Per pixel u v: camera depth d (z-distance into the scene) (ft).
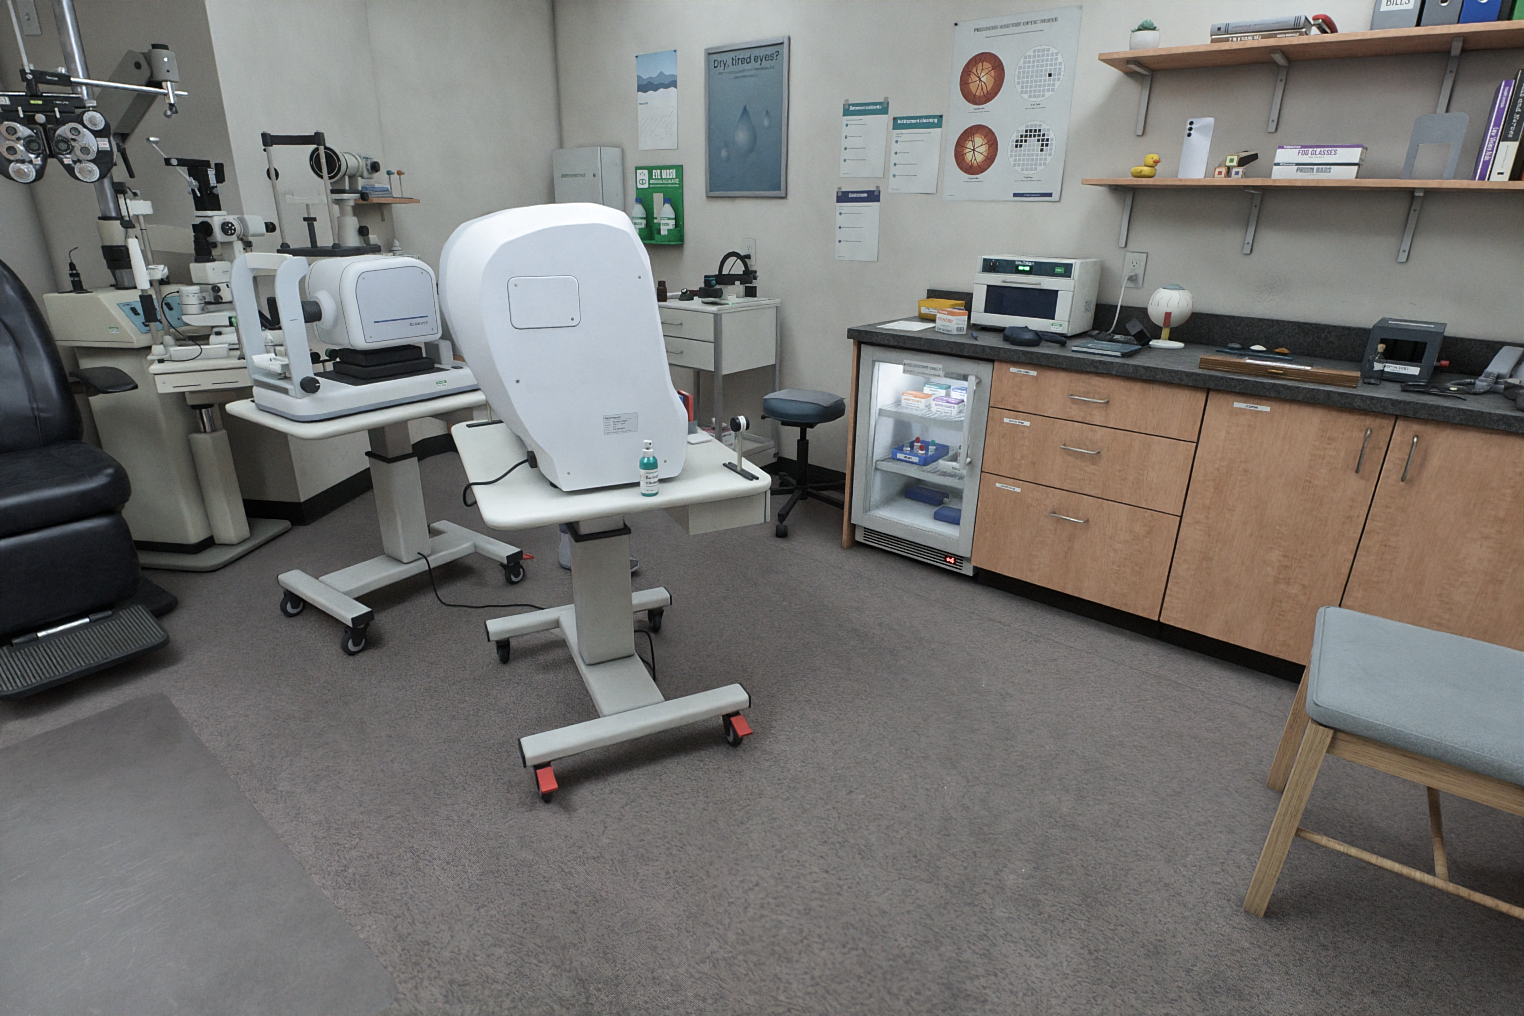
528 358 4.673
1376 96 6.909
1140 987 4.325
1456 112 6.595
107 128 6.949
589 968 4.401
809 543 10.168
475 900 4.823
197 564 9.003
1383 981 4.343
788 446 12.481
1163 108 8.006
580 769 5.994
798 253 11.382
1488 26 5.733
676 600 8.628
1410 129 6.821
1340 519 6.439
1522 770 3.765
